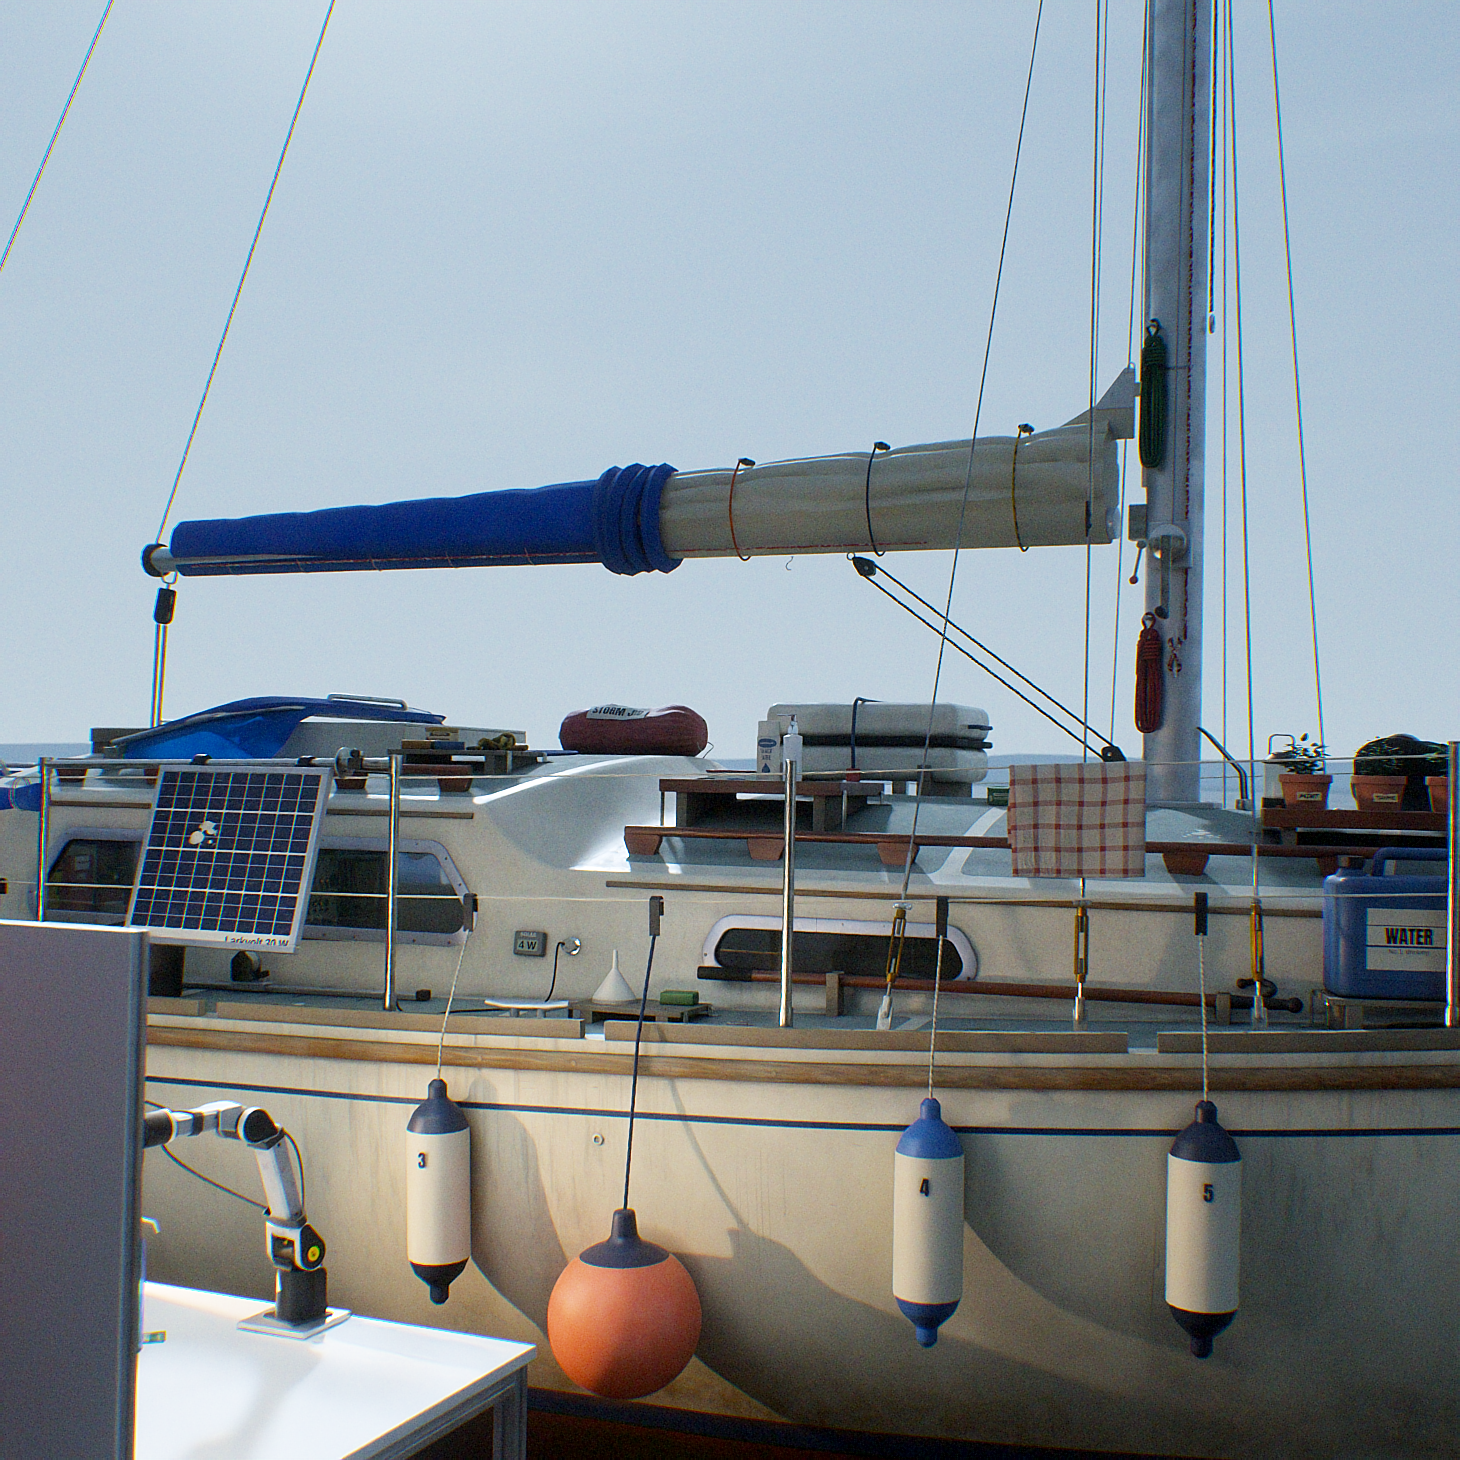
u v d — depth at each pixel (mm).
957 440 5182
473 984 4694
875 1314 3924
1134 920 4152
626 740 5746
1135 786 3814
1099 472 4936
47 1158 2223
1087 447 4971
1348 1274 3705
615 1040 4037
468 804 4816
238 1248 4518
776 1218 3926
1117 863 3818
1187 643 4909
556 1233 4122
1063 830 3847
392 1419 2764
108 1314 2178
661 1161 3999
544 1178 4106
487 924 4712
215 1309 3311
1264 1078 3645
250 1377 2943
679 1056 3977
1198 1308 3553
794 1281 3949
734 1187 3946
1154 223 4990
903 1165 3698
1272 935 4068
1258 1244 3710
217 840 4451
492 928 4704
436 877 4812
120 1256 2173
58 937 2227
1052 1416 3952
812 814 4879
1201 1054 3689
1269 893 4118
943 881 4335
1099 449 4956
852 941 4356
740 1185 3941
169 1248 4624
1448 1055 3621
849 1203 3871
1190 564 4880
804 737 5453
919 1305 3672
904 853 4442
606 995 4275
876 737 5367
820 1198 3887
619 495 5486
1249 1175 3684
